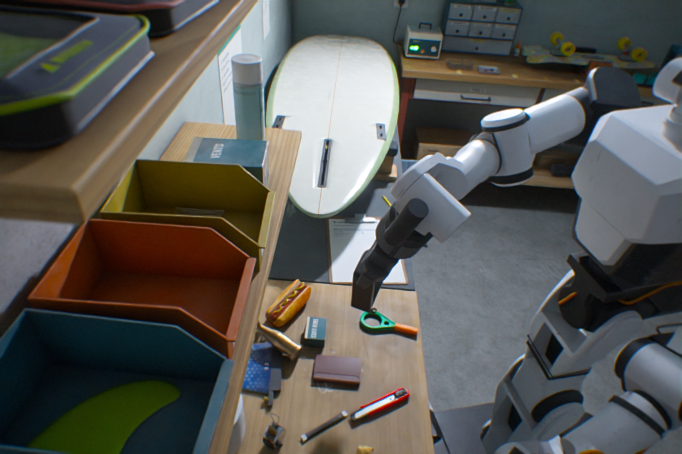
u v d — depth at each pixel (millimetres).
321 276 1357
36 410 525
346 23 2834
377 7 2769
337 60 2178
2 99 226
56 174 224
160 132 970
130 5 374
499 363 2132
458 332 2260
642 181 785
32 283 598
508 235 2883
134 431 513
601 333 1020
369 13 2792
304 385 1075
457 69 2490
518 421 1394
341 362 1114
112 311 535
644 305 1039
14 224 555
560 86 2461
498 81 2464
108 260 688
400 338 1198
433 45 2542
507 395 1372
